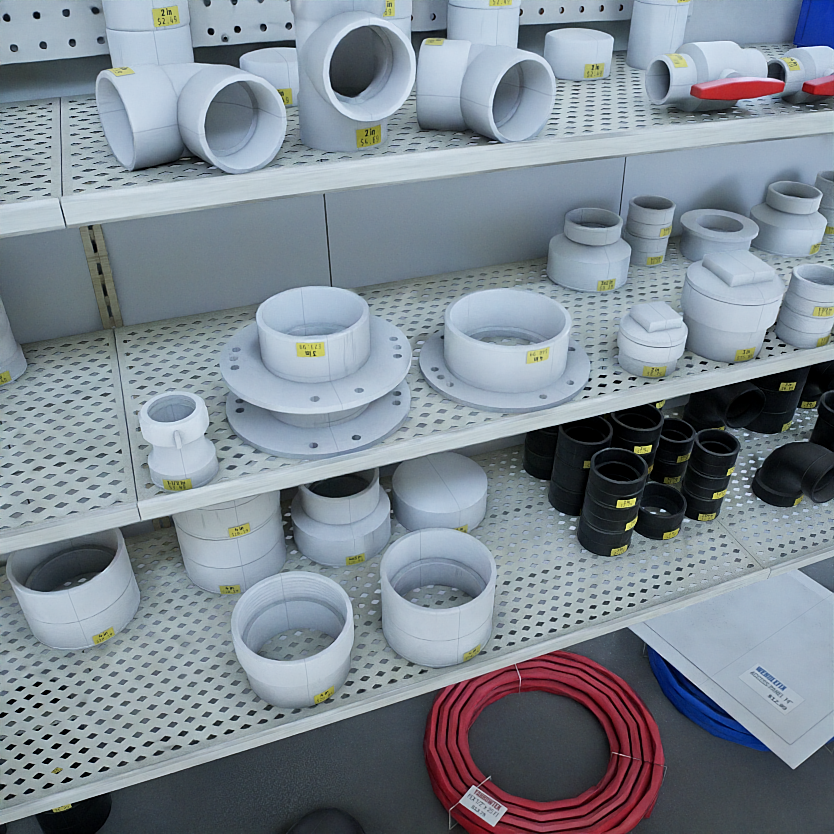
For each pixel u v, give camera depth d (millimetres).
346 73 646
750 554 1026
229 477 690
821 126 714
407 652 881
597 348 869
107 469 697
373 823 1139
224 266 923
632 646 1410
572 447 1022
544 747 1241
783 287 822
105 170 589
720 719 1225
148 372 824
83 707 835
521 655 892
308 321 779
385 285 986
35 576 923
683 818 1134
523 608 952
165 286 910
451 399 786
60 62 761
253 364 733
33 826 1136
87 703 839
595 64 813
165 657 889
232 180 553
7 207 510
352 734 1267
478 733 1265
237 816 1150
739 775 1190
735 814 1137
